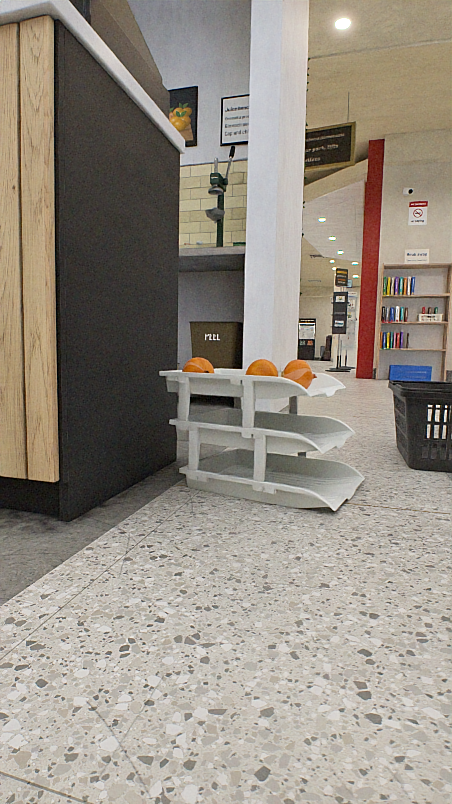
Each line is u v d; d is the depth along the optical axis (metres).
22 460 0.844
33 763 0.356
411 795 0.336
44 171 0.769
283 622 0.560
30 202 0.783
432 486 1.160
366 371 6.317
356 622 0.562
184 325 3.242
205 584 0.649
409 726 0.402
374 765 0.362
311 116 5.428
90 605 0.587
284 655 0.498
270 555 0.747
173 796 0.333
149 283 1.139
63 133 0.785
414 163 5.853
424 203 5.893
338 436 1.100
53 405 0.816
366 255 6.159
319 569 0.701
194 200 3.119
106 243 0.939
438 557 0.749
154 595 0.616
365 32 3.256
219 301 3.153
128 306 1.043
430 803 0.329
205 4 2.966
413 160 5.762
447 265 5.701
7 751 0.366
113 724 0.398
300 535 0.832
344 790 0.340
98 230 0.908
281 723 0.404
